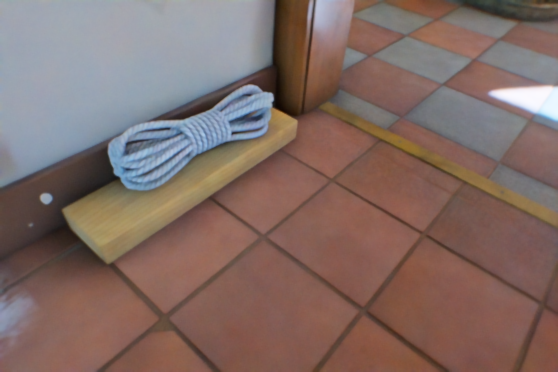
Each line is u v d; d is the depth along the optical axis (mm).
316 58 699
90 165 506
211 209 565
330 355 424
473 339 448
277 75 733
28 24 386
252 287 476
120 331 424
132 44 483
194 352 414
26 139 440
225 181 595
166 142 505
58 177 479
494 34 1157
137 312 442
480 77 942
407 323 456
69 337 416
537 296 497
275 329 439
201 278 480
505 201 621
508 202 619
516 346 445
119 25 458
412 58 992
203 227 539
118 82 493
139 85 519
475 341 446
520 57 1047
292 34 662
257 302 462
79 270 476
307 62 690
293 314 454
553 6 1241
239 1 581
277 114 688
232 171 597
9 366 390
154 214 504
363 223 566
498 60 1022
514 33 1175
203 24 551
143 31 485
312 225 556
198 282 475
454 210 600
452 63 987
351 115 770
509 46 1097
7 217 454
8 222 458
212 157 590
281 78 730
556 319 474
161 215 516
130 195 520
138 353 409
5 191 439
